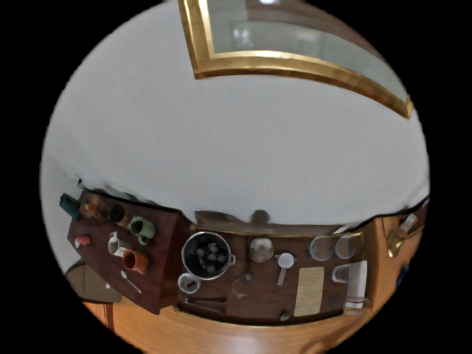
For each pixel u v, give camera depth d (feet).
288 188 1.180
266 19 0.236
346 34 0.171
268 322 1.205
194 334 2.524
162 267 1.532
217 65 0.409
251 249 1.341
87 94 0.479
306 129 0.671
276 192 1.263
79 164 1.408
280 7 0.174
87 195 1.986
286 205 1.466
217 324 2.798
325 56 0.304
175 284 1.827
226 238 1.976
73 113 0.579
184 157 1.016
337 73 0.333
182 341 2.276
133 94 0.569
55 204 1.594
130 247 1.640
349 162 0.789
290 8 0.166
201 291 1.549
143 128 0.795
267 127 0.712
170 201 1.859
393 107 0.300
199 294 1.522
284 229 2.272
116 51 0.306
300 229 2.209
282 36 0.288
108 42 0.224
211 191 1.414
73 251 1.976
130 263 1.409
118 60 0.361
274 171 1.016
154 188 1.580
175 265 1.909
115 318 2.271
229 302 1.442
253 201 1.477
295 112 0.603
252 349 2.090
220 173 1.131
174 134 0.829
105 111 0.645
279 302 1.368
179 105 0.648
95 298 1.883
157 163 1.124
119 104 0.615
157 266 1.538
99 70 0.364
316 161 0.855
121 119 0.721
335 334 1.713
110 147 0.989
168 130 0.803
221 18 0.248
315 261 1.616
